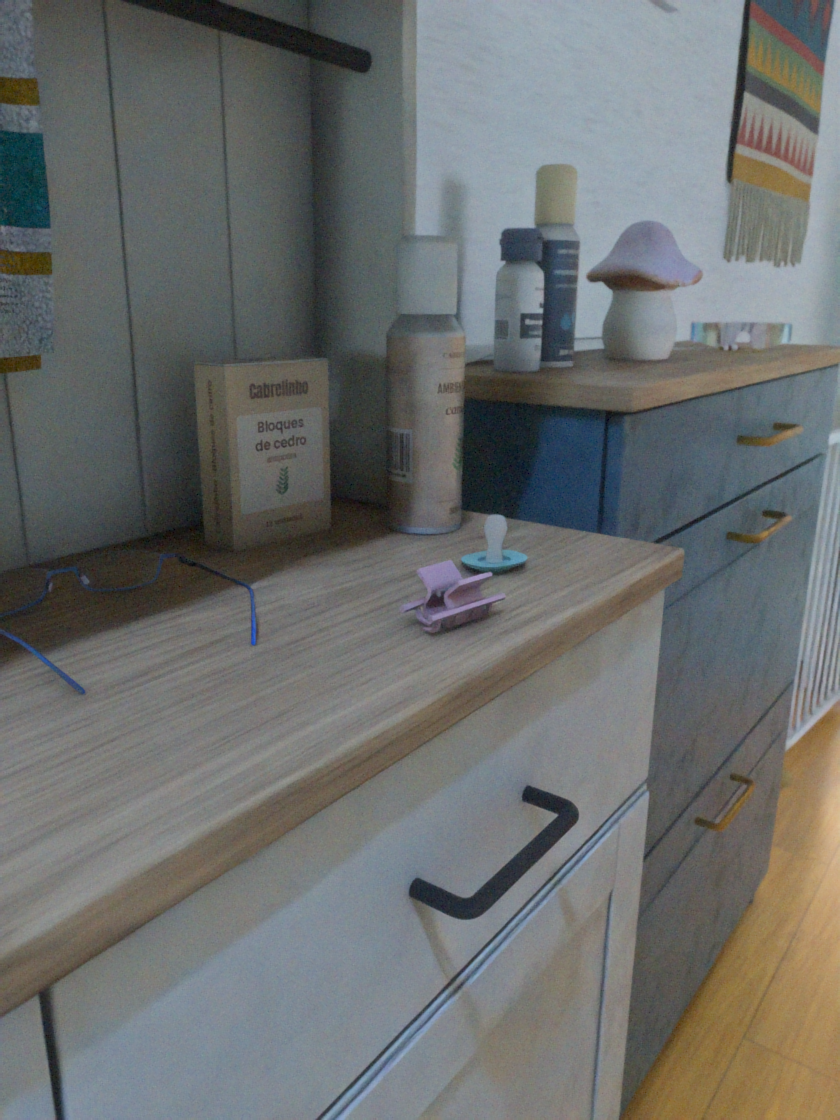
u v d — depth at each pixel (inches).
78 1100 11.61
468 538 26.66
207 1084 13.61
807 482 52.07
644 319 39.21
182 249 25.68
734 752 49.76
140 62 23.58
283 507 26.09
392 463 26.85
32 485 23.27
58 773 13.52
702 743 43.93
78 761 13.87
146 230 24.62
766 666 51.74
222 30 22.91
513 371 33.18
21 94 18.62
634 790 27.00
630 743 25.96
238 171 26.78
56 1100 11.60
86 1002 11.43
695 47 53.26
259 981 14.18
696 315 61.11
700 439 36.11
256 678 16.90
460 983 19.90
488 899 17.04
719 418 37.52
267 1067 14.75
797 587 54.51
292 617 20.08
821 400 51.24
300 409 25.82
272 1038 14.72
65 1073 11.37
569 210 34.31
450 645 18.55
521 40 38.83
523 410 31.95
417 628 19.48
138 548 25.37
